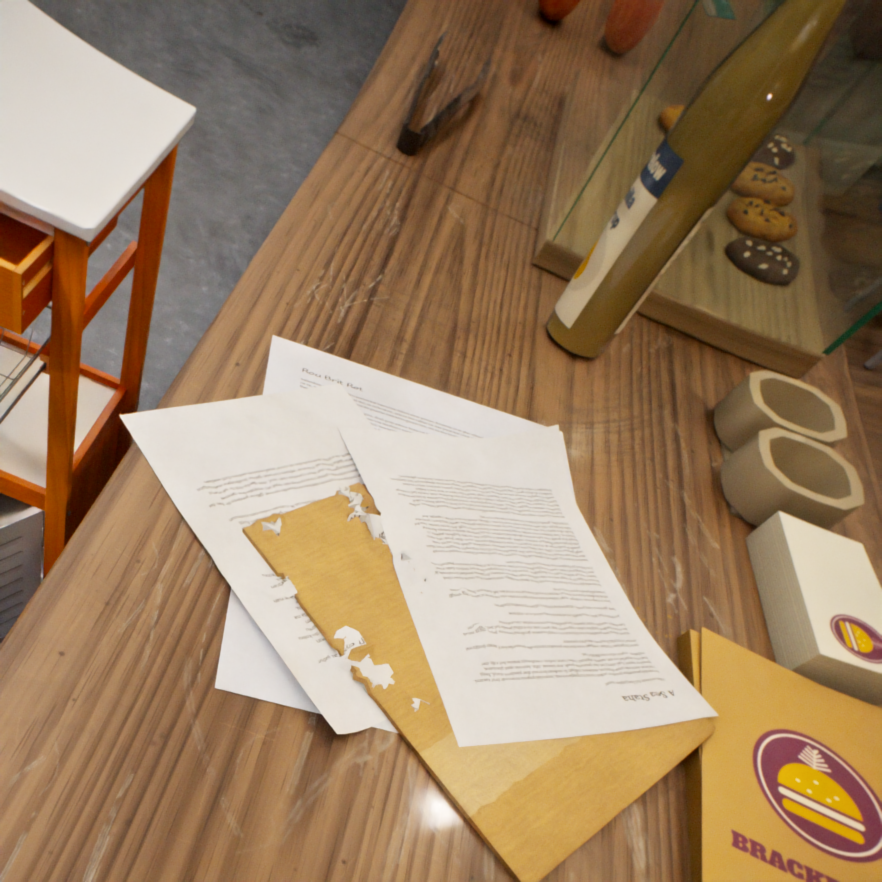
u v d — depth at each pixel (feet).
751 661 1.853
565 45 4.130
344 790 1.393
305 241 2.434
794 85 2.019
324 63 11.449
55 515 3.873
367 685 1.509
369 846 1.346
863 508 2.506
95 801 1.247
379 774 1.434
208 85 9.982
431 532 1.807
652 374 2.627
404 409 2.089
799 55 1.988
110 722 1.331
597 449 2.267
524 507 2.000
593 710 1.644
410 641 1.609
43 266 2.728
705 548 2.150
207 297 7.477
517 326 2.535
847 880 1.556
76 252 2.727
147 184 3.464
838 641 1.893
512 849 1.411
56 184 2.675
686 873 1.516
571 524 2.021
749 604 2.066
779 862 1.532
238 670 1.466
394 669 1.558
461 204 2.928
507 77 3.750
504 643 1.678
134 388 4.368
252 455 1.809
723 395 2.689
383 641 1.590
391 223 2.675
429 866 1.359
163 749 1.332
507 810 1.455
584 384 2.455
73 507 4.267
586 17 4.366
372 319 2.297
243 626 1.528
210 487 1.712
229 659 1.474
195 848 1.252
